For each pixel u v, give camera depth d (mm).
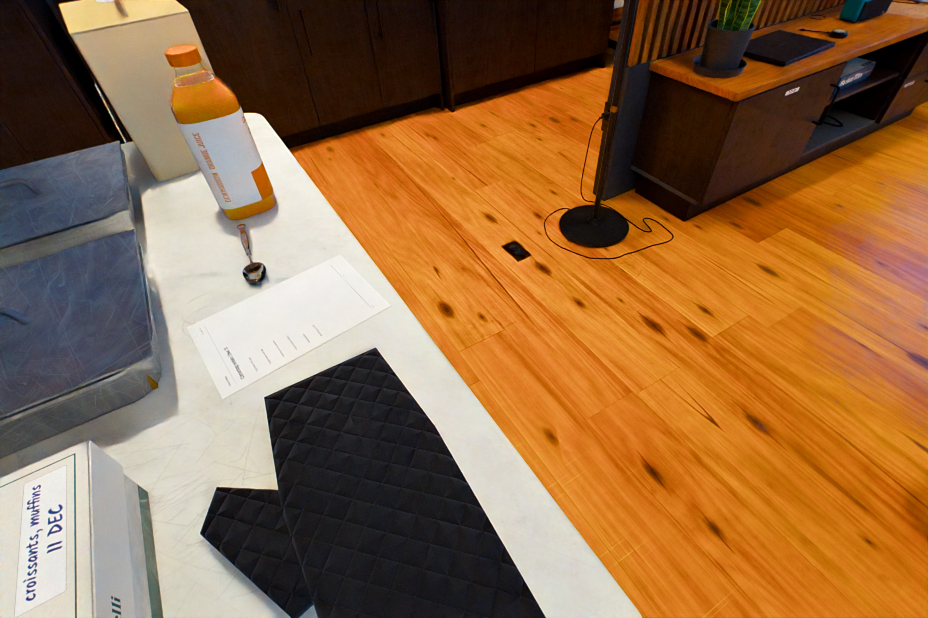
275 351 546
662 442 1235
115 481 379
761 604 971
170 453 460
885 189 2006
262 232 718
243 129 668
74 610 286
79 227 637
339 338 557
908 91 2112
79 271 560
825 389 1325
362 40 2341
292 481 403
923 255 1700
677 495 1136
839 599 971
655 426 1269
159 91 766
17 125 1808
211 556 391
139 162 902
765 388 1337
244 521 387
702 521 1091
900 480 1136
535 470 1198
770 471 1167
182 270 662
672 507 1117
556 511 404
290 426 441
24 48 1693
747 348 1441
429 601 335
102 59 703
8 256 628
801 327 1489
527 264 1769
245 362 536
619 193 2064
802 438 1225
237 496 402
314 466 411
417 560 354
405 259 1825
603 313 1573
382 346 545
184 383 520
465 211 2038
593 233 1843
